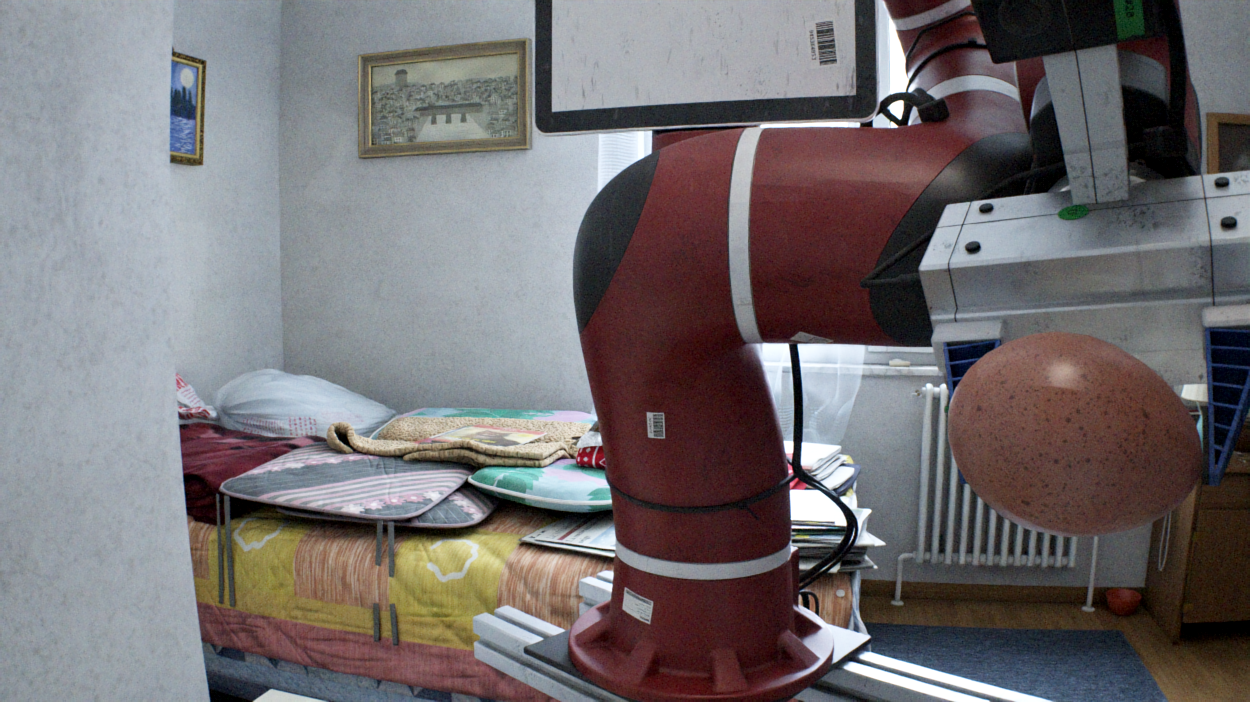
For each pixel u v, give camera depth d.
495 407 3.051
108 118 0.555
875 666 0.627
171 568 0.626
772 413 0.610
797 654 0.597
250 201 3.036
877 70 0.550
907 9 0.751
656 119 0.604
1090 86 0.292
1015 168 0.444
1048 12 0.275
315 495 1.787
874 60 0.551
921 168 0.446
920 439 2.696
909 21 0.759
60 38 0.504
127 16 0.562
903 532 2.735
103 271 0.560
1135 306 0.280
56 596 0.512
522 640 0.679
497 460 2.043
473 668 1.642
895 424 2.712
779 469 0.608
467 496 1.947
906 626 2.504
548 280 2.959
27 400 0.495
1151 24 0.265
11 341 0.482
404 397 3.139
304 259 3.196
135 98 0.579
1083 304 0.293
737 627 0.586
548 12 0.623
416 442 2.235
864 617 2.598
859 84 0.555
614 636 0.629
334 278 3.170
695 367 0.550
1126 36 0.273
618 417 0.585
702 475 0.577
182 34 2.625
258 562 1.761
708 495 0.578
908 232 0.439
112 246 0.567
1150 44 0.374
